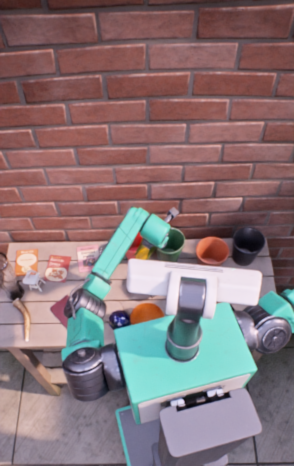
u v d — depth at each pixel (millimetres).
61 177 1248
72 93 985
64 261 1480
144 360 733
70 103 1014
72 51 884
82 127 1081
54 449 1904
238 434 647
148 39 862
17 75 933
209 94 989
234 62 909
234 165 1206
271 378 2028
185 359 723
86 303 951
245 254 1359
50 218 1425
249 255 1361
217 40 862
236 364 724
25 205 1362
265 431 1911
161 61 909
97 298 988
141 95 992
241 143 1133
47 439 1926
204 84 963
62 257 1488
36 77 943
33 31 838
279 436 1899
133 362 732
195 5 796
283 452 1865
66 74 939
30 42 859
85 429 1941
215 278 563
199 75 941
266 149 1149
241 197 1335
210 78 948
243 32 842
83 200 1342
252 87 968
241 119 1057
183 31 844
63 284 1440
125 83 961
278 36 848
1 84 955
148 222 1001
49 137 1108
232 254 1447
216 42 867
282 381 2019
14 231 1494
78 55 893
